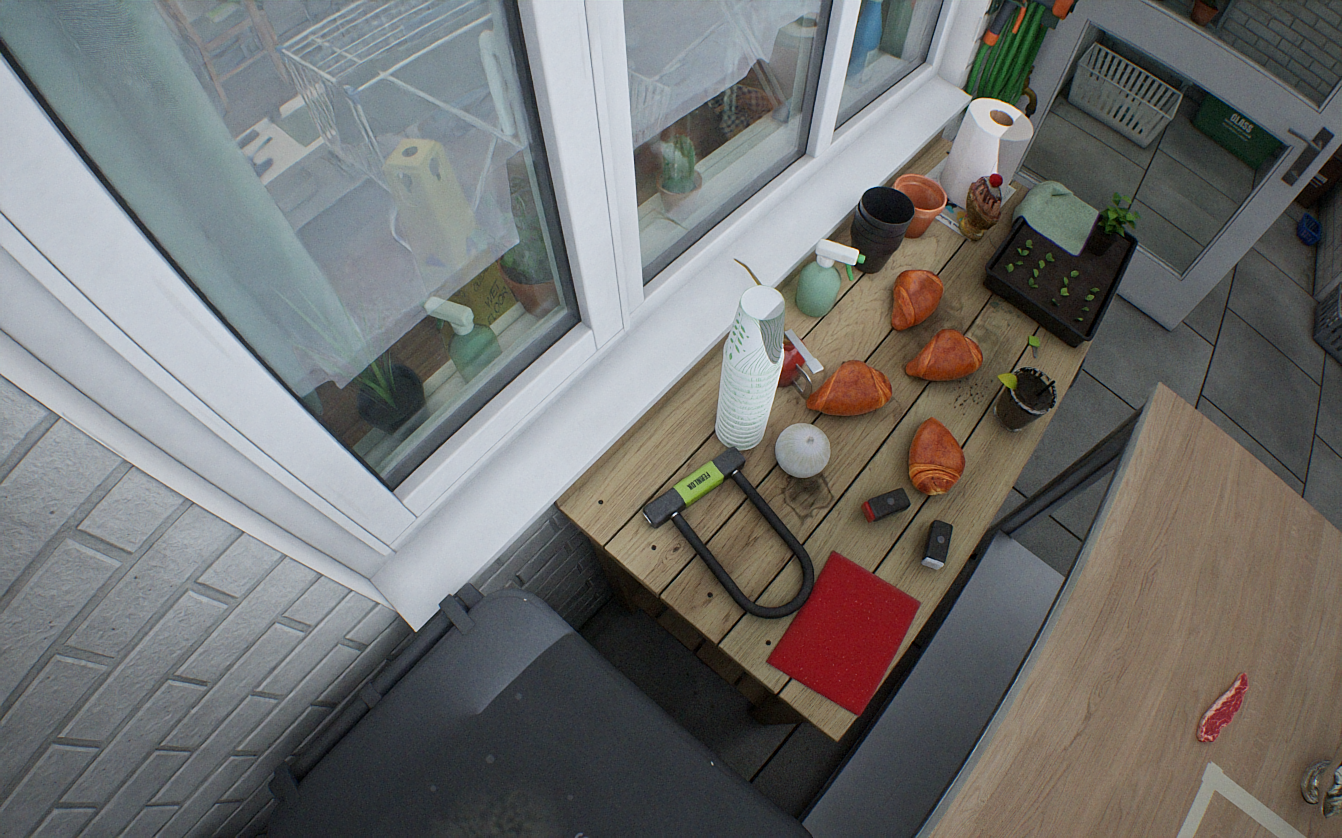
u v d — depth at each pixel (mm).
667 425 1048
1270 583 799
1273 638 758
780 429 1043
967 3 1159
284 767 674
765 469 1011
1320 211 2561
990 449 1024
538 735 679
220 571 492
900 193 1085
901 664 1634
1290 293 2277
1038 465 1895
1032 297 1118
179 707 533
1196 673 746
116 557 388
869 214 1055
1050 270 1151
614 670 738
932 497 987
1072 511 1821
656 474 1009
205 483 487
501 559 994
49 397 293
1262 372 2066
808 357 974
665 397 1045
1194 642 768
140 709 485
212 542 468
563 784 654
